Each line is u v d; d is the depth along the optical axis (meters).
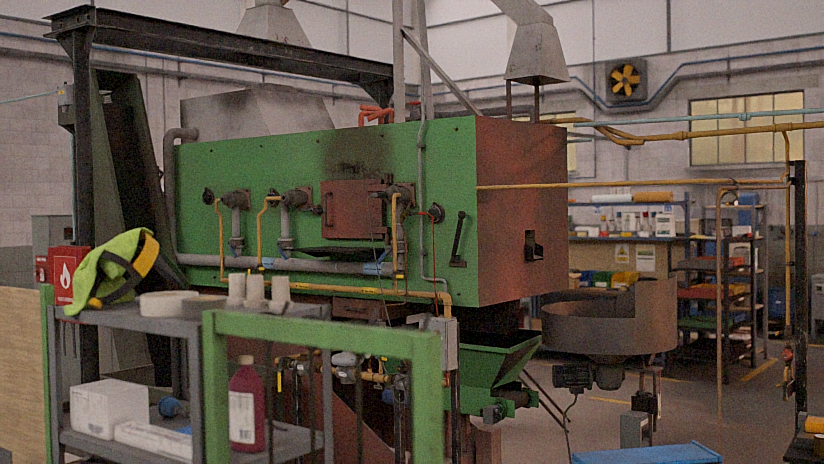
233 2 11.585
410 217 4.148
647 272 9.052
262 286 2.228
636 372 8.486
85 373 4.320
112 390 2.259
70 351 7.265
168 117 10.576
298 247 4.674
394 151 4.198
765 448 5.844
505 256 4.106
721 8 11.544
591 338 3.976
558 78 4.195
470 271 3.928
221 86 11.262
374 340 1.532
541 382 8.112
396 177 4.197
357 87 13.395
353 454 4.610
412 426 1.594
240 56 5.454
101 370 7.508
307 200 4.595
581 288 8.995
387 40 14.338
